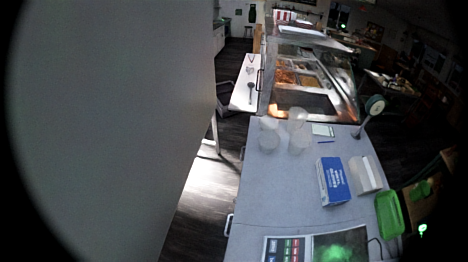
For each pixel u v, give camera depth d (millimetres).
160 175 462
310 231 377
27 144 59
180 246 775
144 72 365
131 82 318
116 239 184
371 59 3558
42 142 89
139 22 305
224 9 5707
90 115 200
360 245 197
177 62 543
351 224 351
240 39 6030
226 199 1219
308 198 505
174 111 563
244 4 5457
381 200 388
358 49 3433
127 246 209
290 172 627
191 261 669
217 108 2281
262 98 893
